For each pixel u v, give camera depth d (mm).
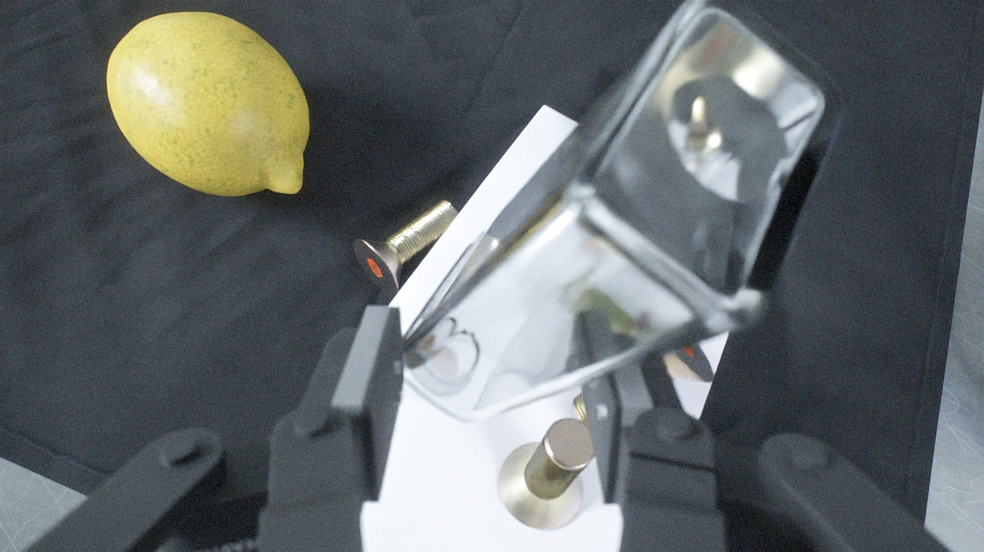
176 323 297
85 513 87
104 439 277
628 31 378
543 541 226
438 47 363
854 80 379
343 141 337
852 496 90
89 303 297
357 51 358
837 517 86
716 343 282
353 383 115
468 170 337
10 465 272
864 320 325
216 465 96
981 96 382
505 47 366
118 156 324
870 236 342
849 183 353
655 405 116
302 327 301
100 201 315
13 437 275
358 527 78
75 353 289
